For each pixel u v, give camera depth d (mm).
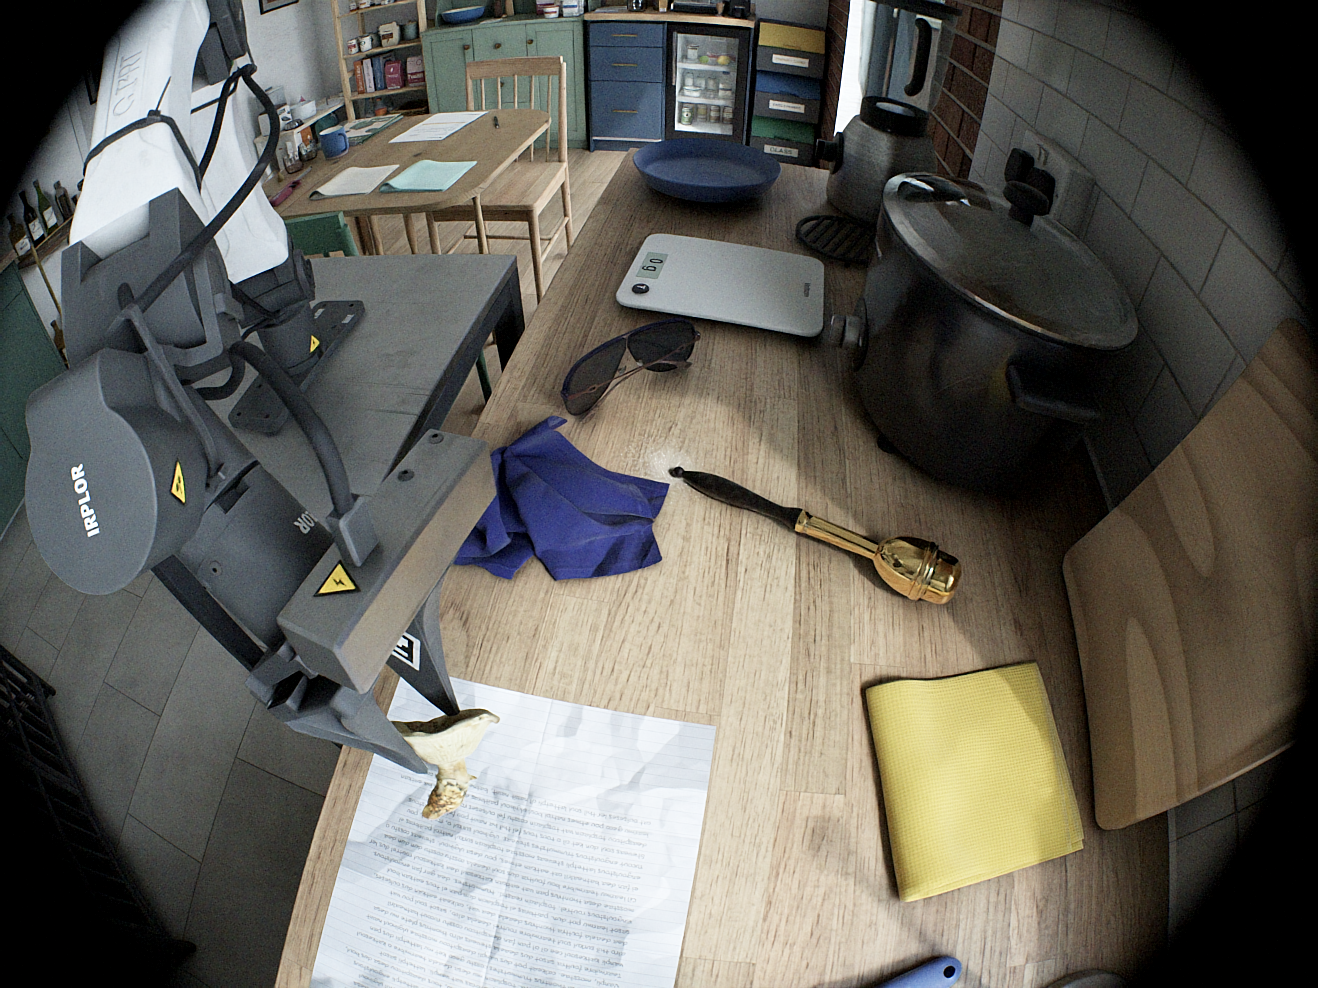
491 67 1876
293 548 216
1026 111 642
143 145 170
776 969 271
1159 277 399
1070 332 349
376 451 496
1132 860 278
